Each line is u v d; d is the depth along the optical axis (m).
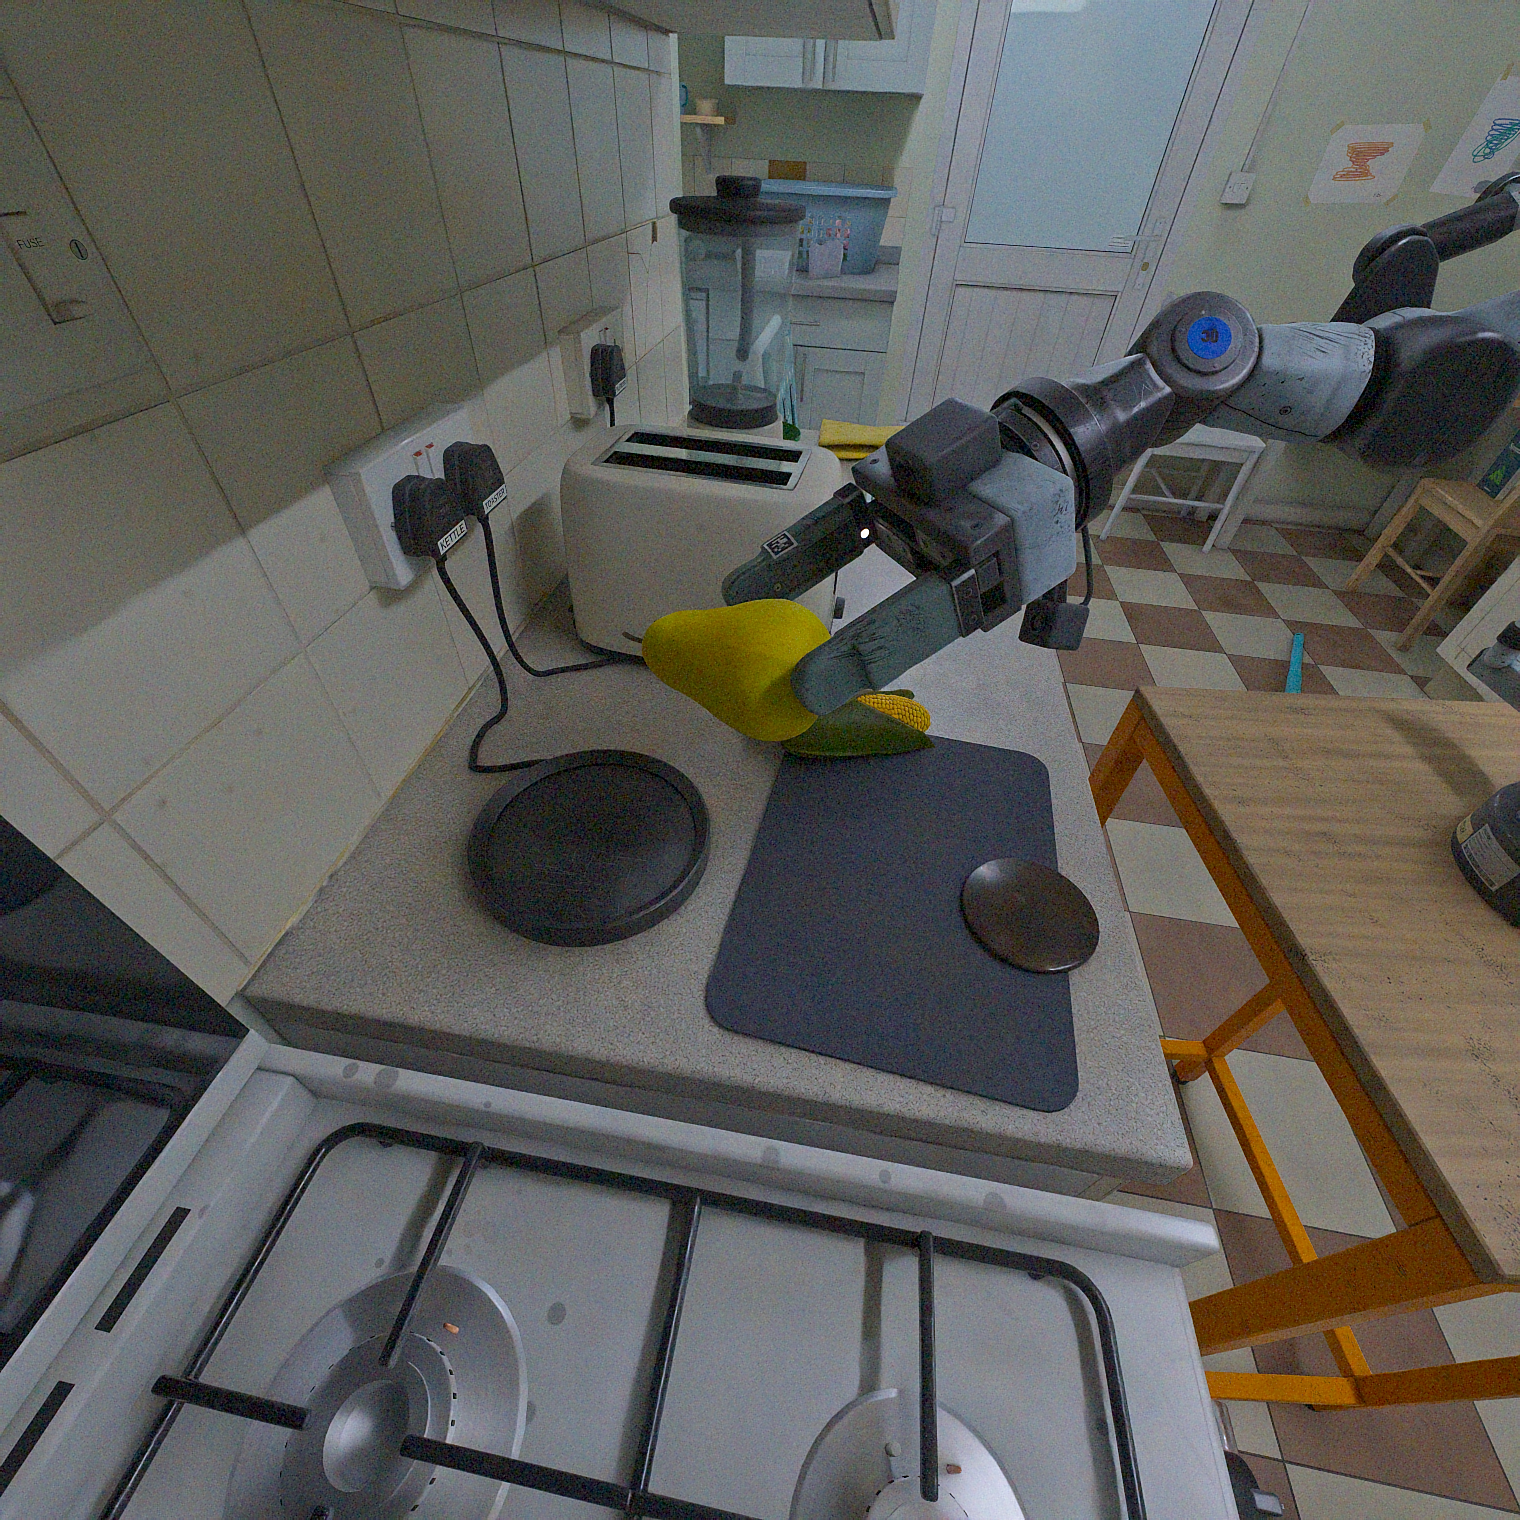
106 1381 0.307
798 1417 0.327
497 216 0.594
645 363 1.028
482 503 0.536
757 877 0.507
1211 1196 1.164
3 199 0.245
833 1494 0.307
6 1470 0.281
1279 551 3.024
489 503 0.545
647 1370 0.338
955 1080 0.404
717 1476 0.312
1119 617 2.557
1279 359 0.282
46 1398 0.297
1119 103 2.422
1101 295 2.801
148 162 0.314
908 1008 0.436
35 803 0.304
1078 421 0.272
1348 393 0.284
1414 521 3.039
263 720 0.421
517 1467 0.286
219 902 0.408
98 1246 0.317
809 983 0.447
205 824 0.391
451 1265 0.365
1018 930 0.473
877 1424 0.324
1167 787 0.626
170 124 0.321
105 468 0.314
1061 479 0.259
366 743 0.520
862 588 0.838
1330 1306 0.428
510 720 0.634
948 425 0.272
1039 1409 0.332
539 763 0.561
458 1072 0.470
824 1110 0.409
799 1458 0.317
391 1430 0.316
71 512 0.303
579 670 0.694
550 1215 0.383
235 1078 0.383
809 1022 0.427
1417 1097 0.394
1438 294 2.618
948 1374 0.341
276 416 0.401
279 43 0.370
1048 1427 0.328
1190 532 3.136
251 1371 0.332
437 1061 0.461
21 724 0.296
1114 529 3.129
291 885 0.463
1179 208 2.571
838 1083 0.405
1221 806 0.561
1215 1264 1.093
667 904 0.472
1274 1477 0.921
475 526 0.627
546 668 0.694
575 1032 0.421
